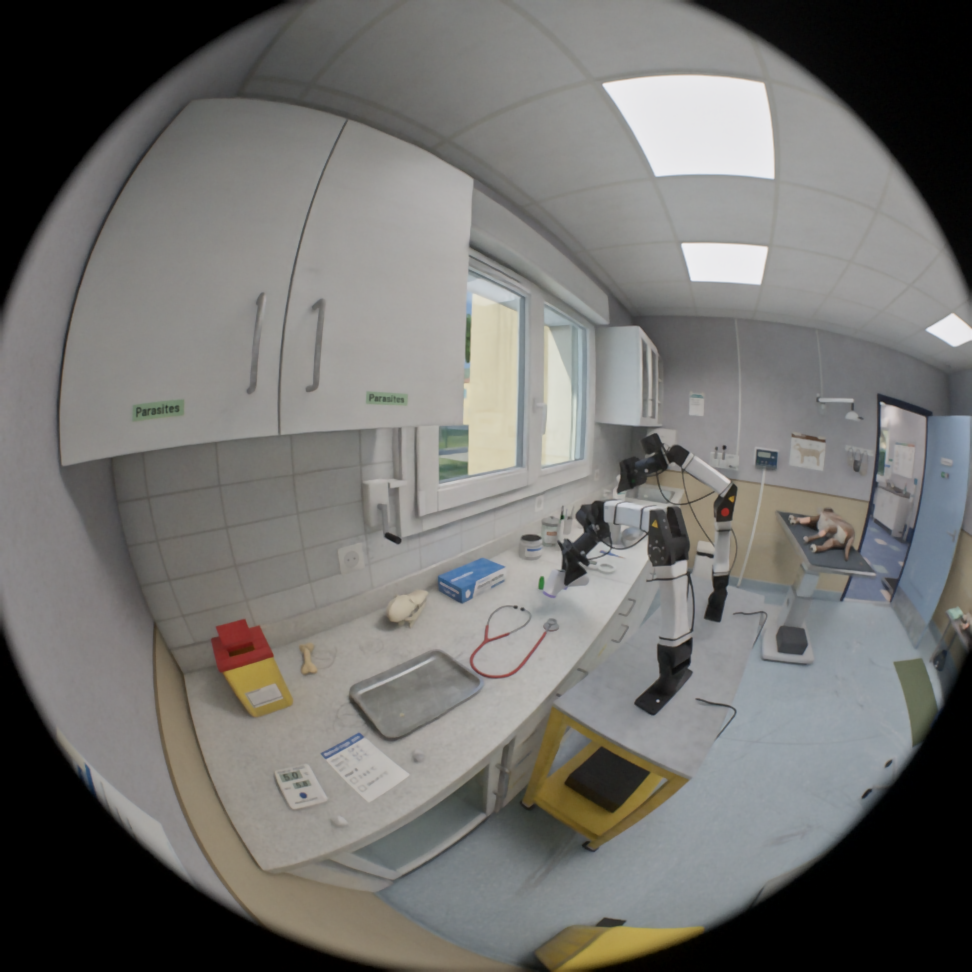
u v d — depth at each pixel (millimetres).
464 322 627
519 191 1053
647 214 1060
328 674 592
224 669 344
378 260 444
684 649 544
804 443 1809
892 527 2037
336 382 439
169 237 157
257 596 611
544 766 614
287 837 129
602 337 1941
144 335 184
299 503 705
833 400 1234
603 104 417
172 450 427
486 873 370
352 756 371
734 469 2261
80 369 102
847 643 922
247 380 328
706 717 430
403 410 546
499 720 516
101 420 151
